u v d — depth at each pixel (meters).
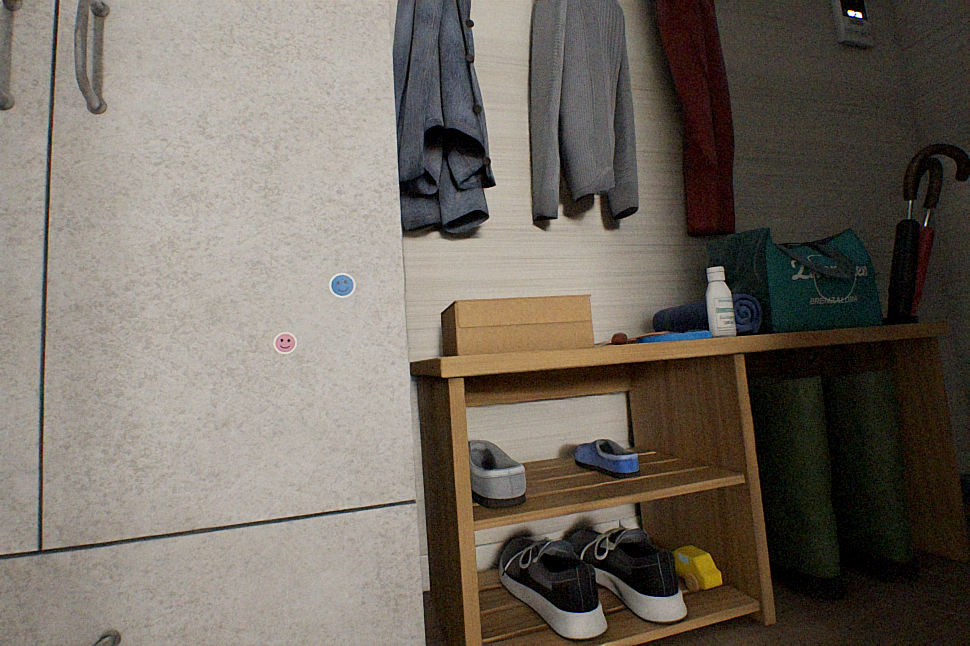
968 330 1.396
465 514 0.626
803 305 0.906
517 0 1.162
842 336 0.820
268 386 0.565
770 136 1.326
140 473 0.519
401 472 0.592
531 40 1.157
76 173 0.539
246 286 0.572
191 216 0.566
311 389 0.577
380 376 0.601
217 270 0.566
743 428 0.759
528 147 1.117
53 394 0.507
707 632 0.722
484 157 0.893
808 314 0.914
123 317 0.534
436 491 0.779
